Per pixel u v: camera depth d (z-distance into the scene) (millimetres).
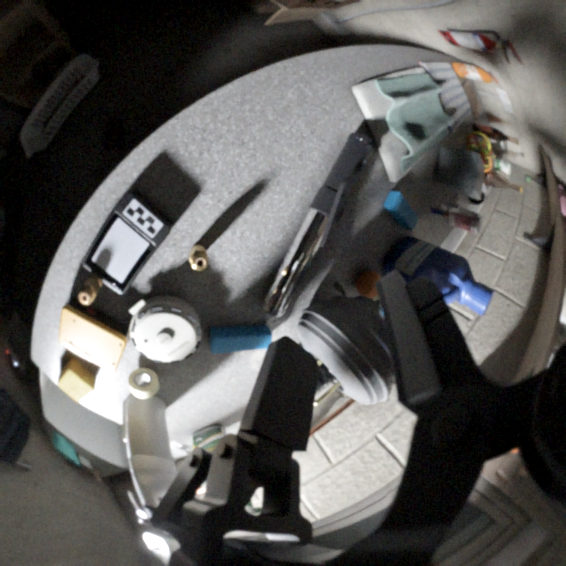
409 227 425
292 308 400
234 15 468
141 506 312
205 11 321
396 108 273
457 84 334
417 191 434
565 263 115
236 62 732
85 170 633
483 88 359
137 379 281
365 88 250
